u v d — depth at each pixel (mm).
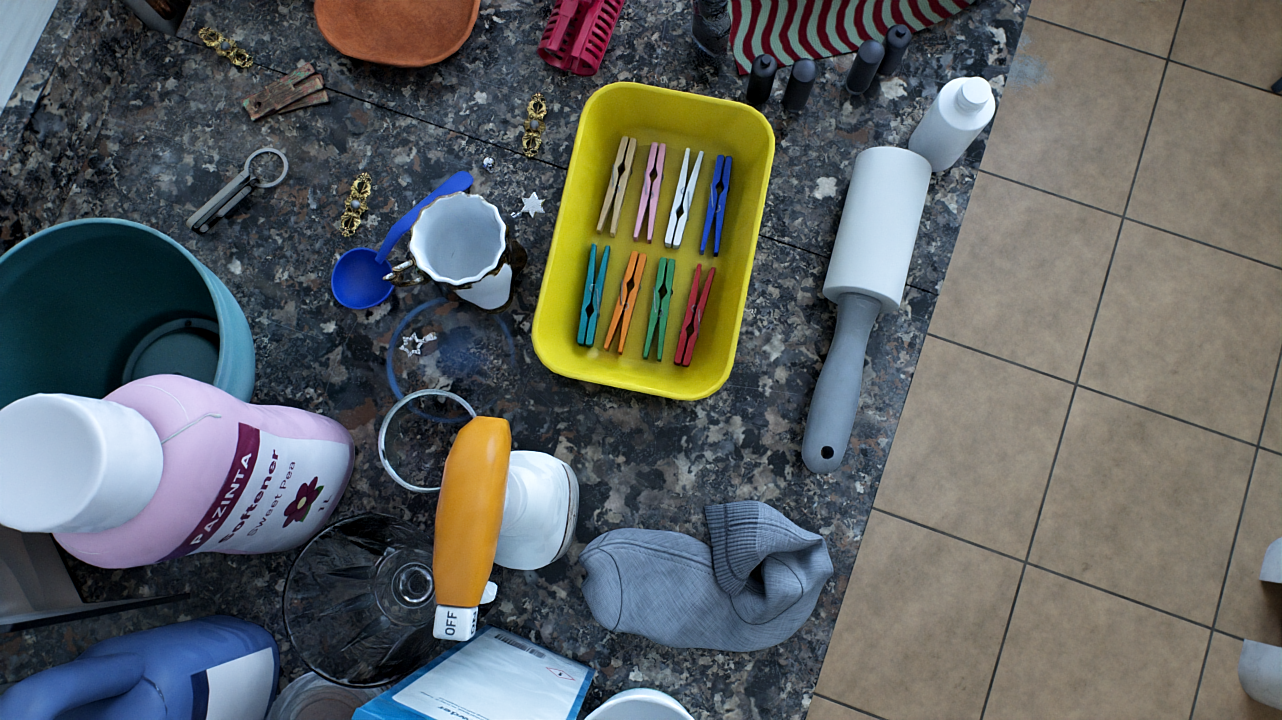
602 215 585
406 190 604
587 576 543
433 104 614
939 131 549
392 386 581
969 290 1509
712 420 575
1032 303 1504
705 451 572
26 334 525
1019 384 1481
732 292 562
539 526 428
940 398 1479
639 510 566
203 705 457
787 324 585
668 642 539
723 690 548
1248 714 1390
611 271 589
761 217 557
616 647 553
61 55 561
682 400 578
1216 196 1530
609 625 539
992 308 1503
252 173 608
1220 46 1576
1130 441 1463
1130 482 1452
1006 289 1508
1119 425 1468
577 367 556
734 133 587
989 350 1491
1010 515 1446
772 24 619
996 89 610
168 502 377
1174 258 1513
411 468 573
